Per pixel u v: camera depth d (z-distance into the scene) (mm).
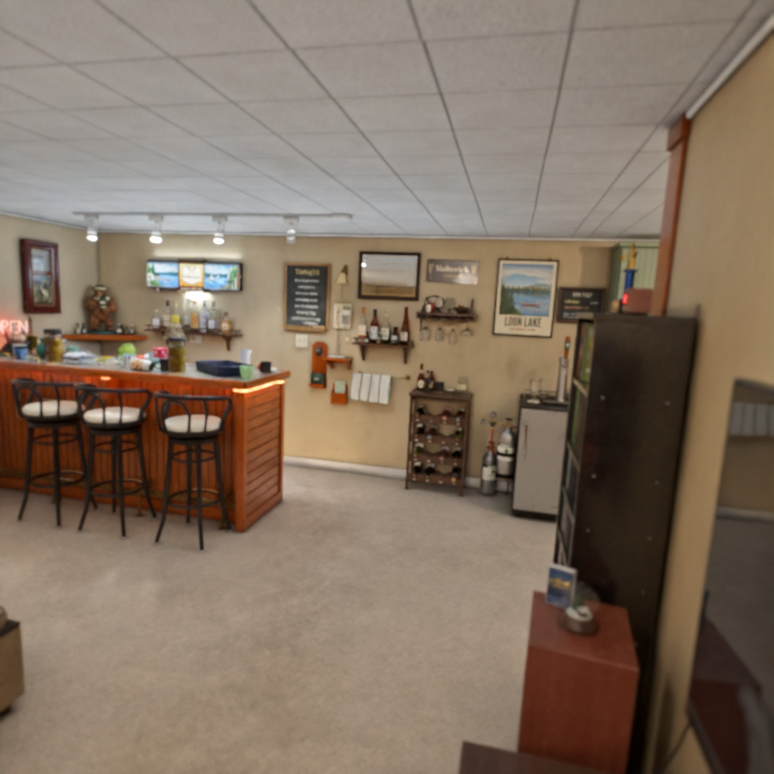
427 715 2105
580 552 1529
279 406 4113
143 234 5263
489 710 2147
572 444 1807
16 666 2000
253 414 3698
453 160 2253
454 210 3401
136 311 5401
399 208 3420
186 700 2124
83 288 5269
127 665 2308
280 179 2763
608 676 1230
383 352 4863
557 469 3999
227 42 1309
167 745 1907
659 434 1436
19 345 3964
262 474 3917
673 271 1668
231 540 3546
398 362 4844
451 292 4648
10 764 1801
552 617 1397
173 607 2753
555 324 4485
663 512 1461
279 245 4953
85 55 1418
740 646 749
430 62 1372
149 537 3533
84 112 1871
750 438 772
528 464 4044
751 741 698
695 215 1503
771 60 1104
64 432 4070
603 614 1423
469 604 2912
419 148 2107
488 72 1406
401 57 1344
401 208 3417
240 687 2209
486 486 4633
